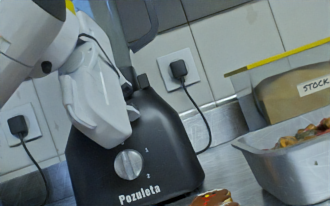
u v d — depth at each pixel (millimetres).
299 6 900
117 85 478
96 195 522
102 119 402
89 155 528
